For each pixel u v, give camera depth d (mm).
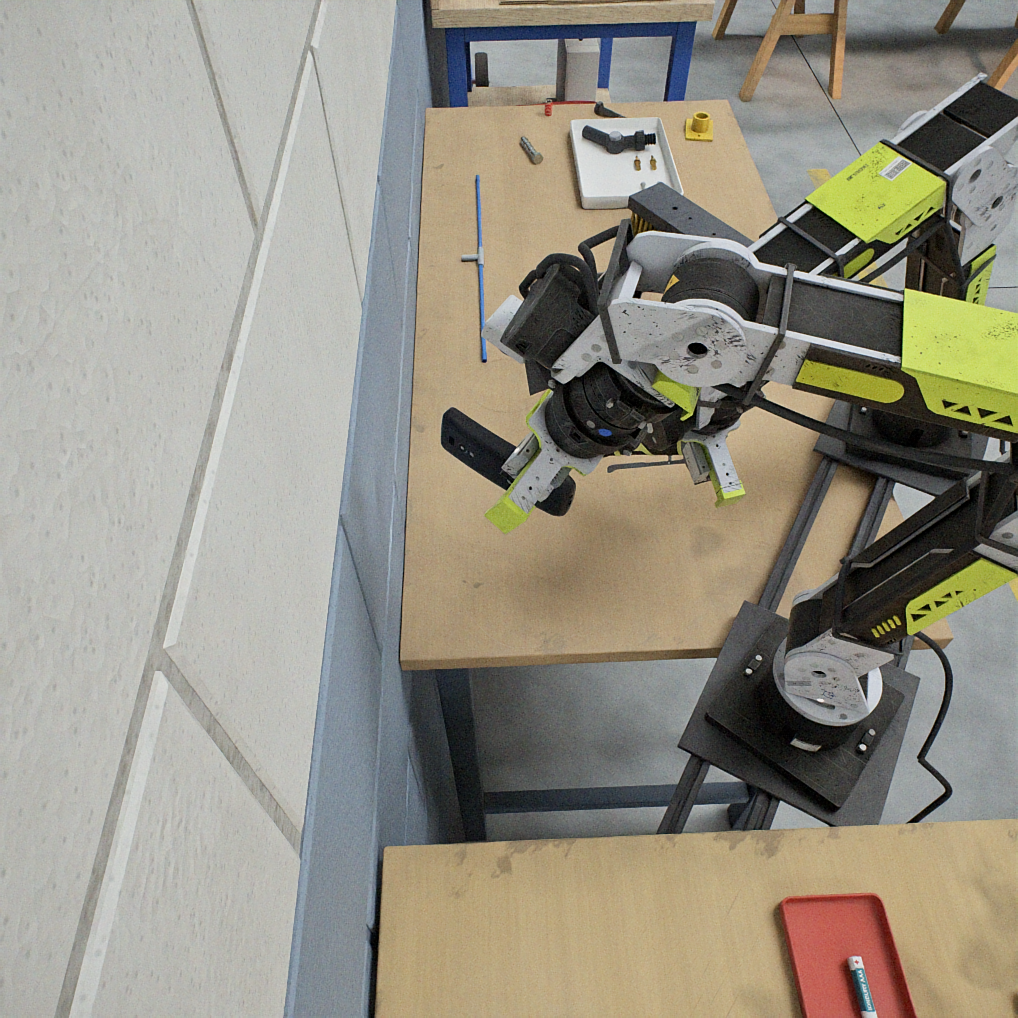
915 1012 587
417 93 1440
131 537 244
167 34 287
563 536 962
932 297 461
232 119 359
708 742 780
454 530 969
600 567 935
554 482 592
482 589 918
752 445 1048
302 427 470
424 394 1110
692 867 661
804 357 445
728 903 645
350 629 591
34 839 188
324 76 571
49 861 194
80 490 215
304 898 432
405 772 893
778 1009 601
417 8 1488
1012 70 3178
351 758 577
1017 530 494
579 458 591
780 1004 602
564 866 663
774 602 881
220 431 332
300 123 493
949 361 429
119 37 249
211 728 313
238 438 351
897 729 786
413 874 660
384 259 869
